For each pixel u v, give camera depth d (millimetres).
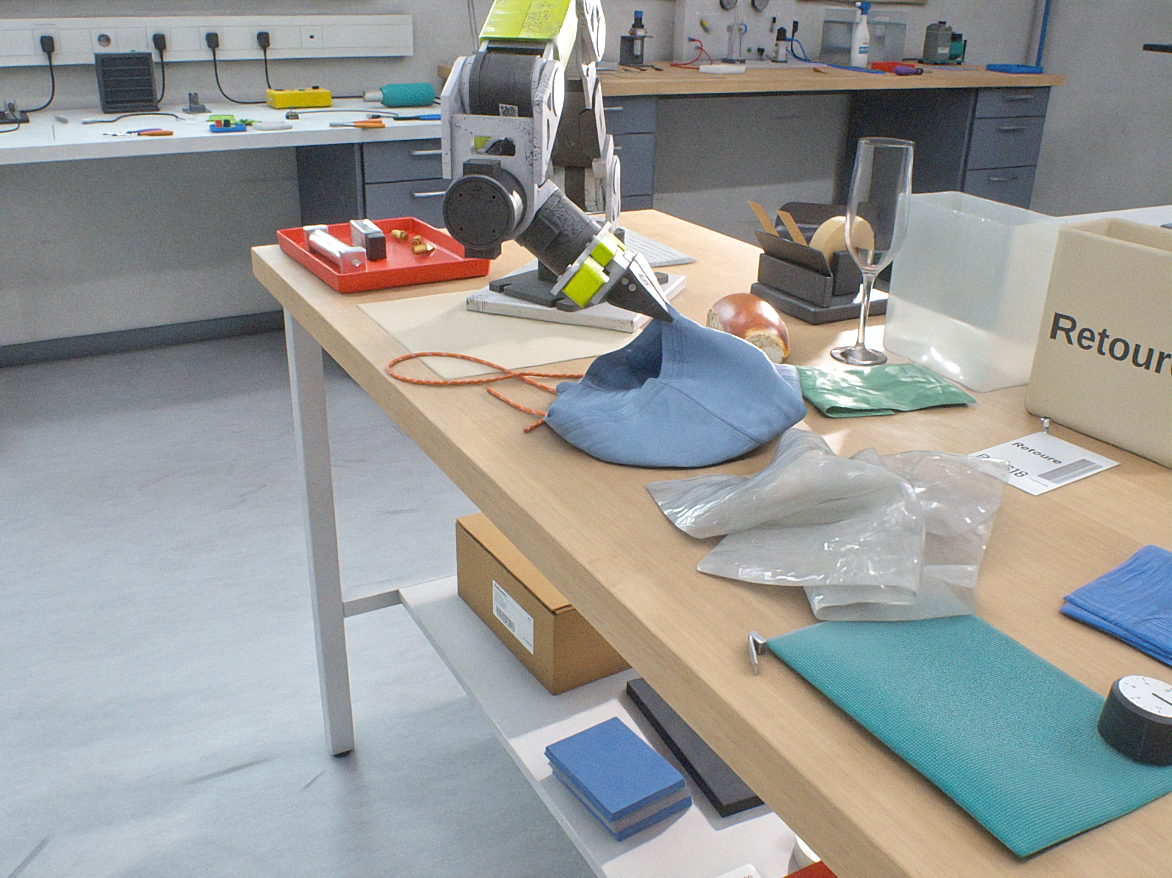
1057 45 4965
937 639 615
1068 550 719
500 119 801
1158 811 489
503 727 1376
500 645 1544
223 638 2052
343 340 1101
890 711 536
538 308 1155
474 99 818
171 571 2273
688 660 594
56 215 3310
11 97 3128
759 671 586
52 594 2175
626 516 749
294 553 2358
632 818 1199
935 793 499
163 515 2503
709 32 3997
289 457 2818
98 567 2278
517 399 948
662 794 1222
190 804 1639
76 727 1796
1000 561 703
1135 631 616
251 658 1995
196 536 2415
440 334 1109
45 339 3429
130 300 3517
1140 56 4610
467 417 907
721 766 1289
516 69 810
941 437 894
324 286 1267
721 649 604
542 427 891
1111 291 858
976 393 992
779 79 3525
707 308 1222
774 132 4550
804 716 550
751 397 851
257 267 1420
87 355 3502
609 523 739
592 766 1251
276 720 1833
